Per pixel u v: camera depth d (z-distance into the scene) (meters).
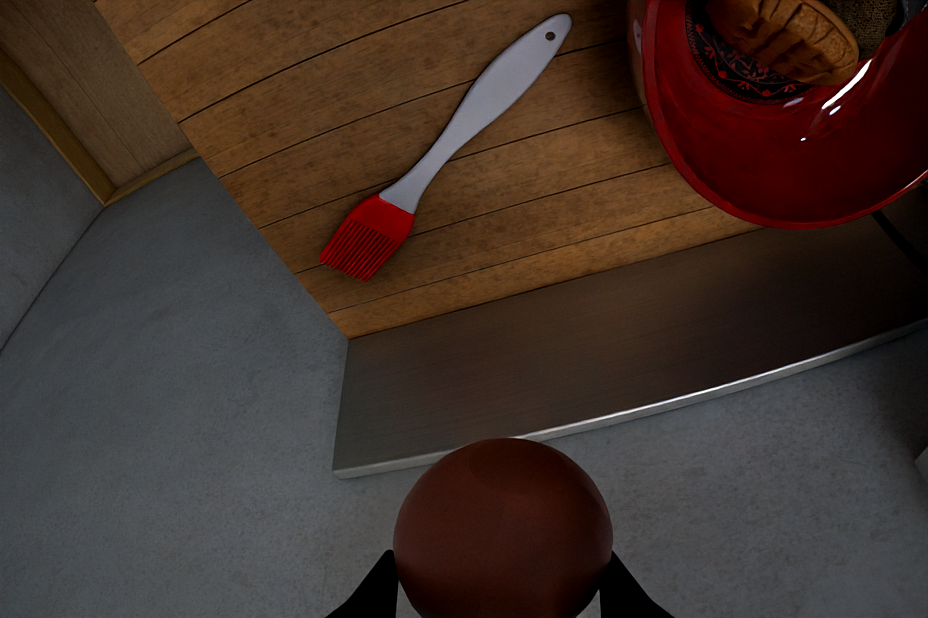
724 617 0.188
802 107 0.247
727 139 0.256
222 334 0.481
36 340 0.687
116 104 0.972
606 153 0.285
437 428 0.304
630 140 0.279
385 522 0.284
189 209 0.790
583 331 0.321
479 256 0.337
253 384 0.411
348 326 0.379
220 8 0.205
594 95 0.258
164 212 0.839
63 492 0.394
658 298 0.319
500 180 0.295
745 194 0.239
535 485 0.115
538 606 0.106
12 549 0.359
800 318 0.270
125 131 1.028
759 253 0.315
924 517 0.179
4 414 0.556
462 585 0.107
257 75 0.236
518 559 0.106
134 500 0.358
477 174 0.292
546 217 0.317
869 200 0.225
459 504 0.114
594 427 0.280
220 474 0.351
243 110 0.249
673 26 0.216
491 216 0.314
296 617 0.252
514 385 0.309
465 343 0.347
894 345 0.246
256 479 0.337
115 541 0.331
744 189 0.242
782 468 0.229
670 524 0.232
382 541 0.276
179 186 0.921
